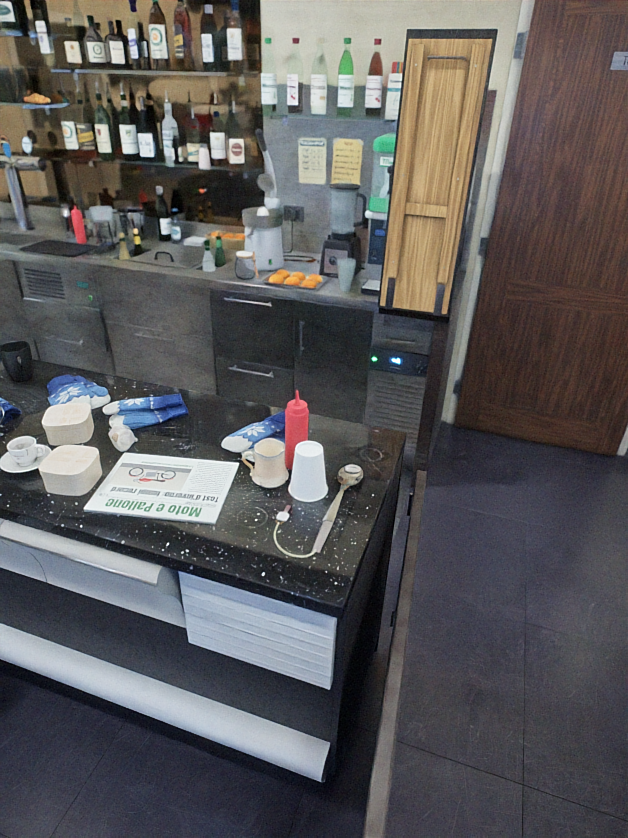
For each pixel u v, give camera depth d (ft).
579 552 7.876
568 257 8.533
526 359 9.546
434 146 6.469
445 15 7.681
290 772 5.279
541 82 7.560
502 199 8.432
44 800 5.028
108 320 9.713
